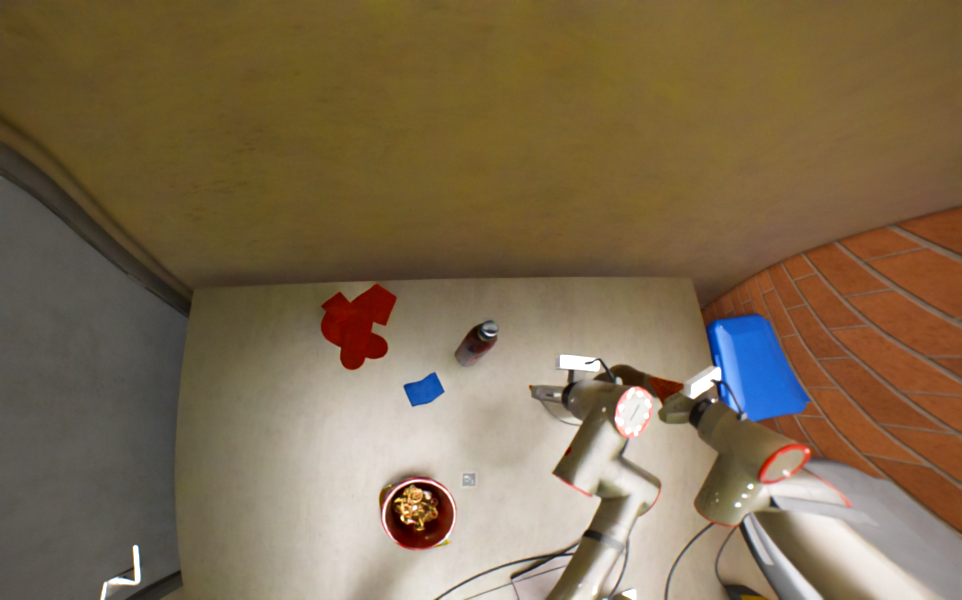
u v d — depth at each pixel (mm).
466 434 931
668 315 1062
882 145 600
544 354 1013
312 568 795
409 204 873
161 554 852
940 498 888
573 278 1106
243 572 778
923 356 870
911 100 521
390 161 728
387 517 765
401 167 746
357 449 915
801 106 492
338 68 508
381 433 931
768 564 806
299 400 960
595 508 846
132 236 902
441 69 516
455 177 780
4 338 461
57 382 589
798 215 807
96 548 596
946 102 539
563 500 860
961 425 853
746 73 433
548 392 638
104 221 774
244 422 934
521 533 831
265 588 765
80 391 670
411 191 825
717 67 423
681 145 610
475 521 847
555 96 554
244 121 593
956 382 849
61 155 548
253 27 411
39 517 490
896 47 442
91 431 688
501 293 1083
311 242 1021
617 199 836
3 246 461
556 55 468
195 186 748
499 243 1061
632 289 1096
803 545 357
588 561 400
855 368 943
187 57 434
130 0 332
